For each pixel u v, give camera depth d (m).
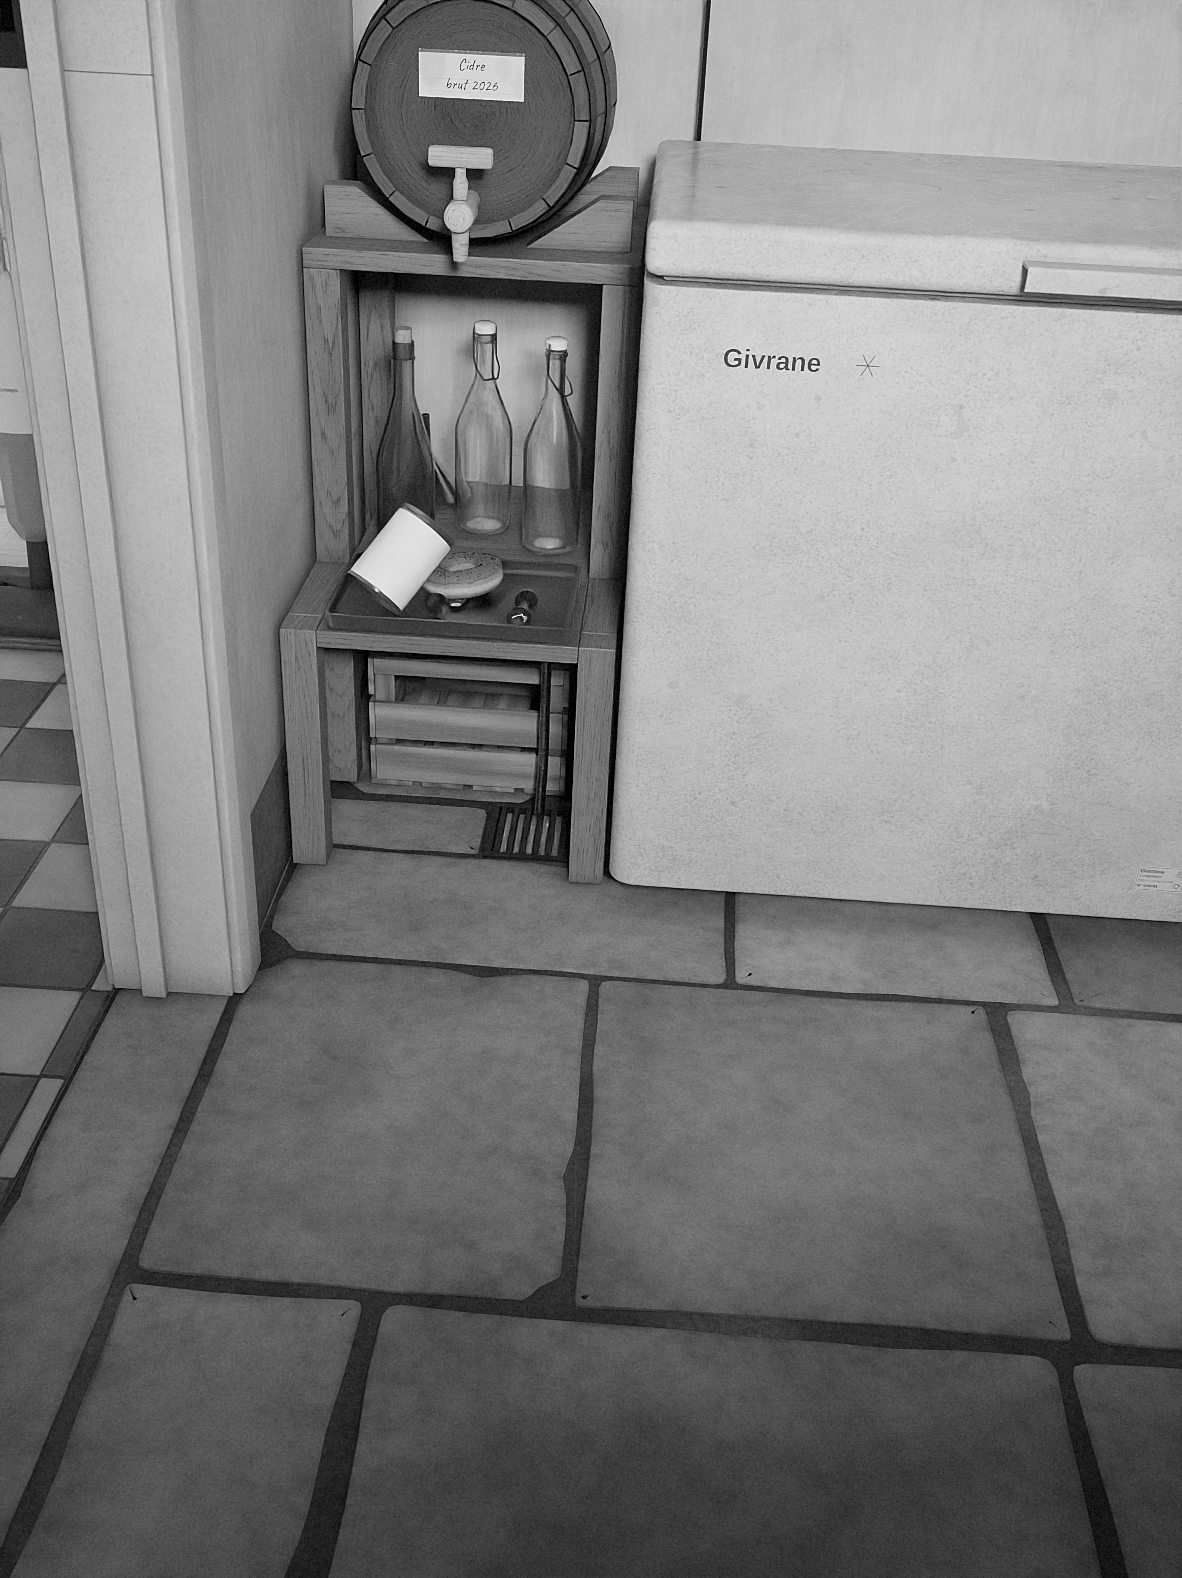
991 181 1.882
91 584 1.579
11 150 1.376
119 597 1.572
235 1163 1.601
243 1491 1.283
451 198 1.856
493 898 2.032
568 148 1.821
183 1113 1.666
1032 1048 1.813
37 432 1.511
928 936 2.000
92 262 1.420
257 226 1.715
